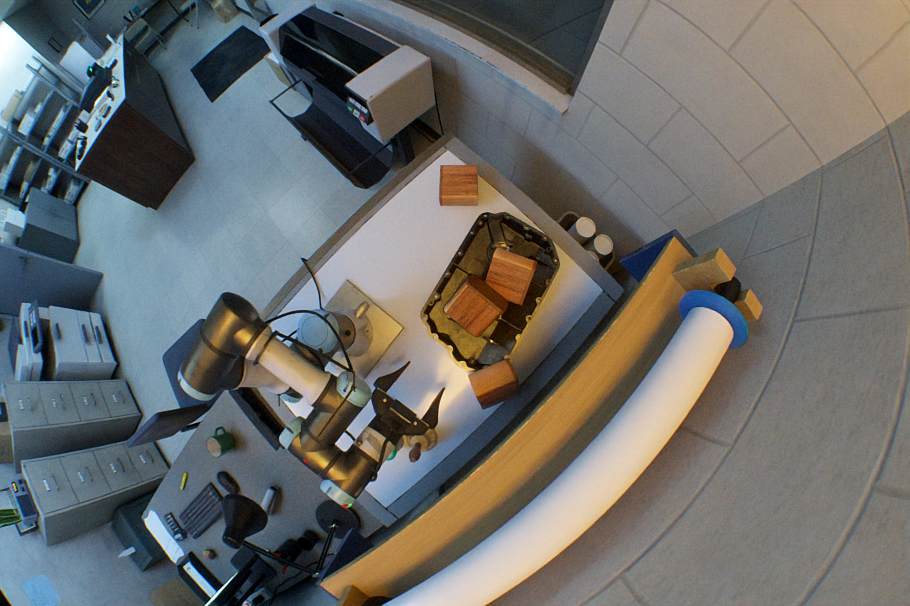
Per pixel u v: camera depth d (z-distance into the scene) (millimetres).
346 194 1828
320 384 410
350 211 1807
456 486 365
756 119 415
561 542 249
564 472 305
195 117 2020
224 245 1780
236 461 860
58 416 692
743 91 397
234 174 1879
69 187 1719
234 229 1799
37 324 754
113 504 812
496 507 357
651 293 408
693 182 711
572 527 252
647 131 720
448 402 745
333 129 1597
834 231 246
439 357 765
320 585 337
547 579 297
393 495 698
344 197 1824
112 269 1762
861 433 90
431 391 750
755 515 150
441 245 814
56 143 1293
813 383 184
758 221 506
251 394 897
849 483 74
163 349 1644
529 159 1316
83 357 1178
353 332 668
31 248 1087
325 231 1786
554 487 292
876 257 145
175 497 804
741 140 488
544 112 996
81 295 1555
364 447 443
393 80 908
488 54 943
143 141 1356
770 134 407
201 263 1759
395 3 1020
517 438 375
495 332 767
